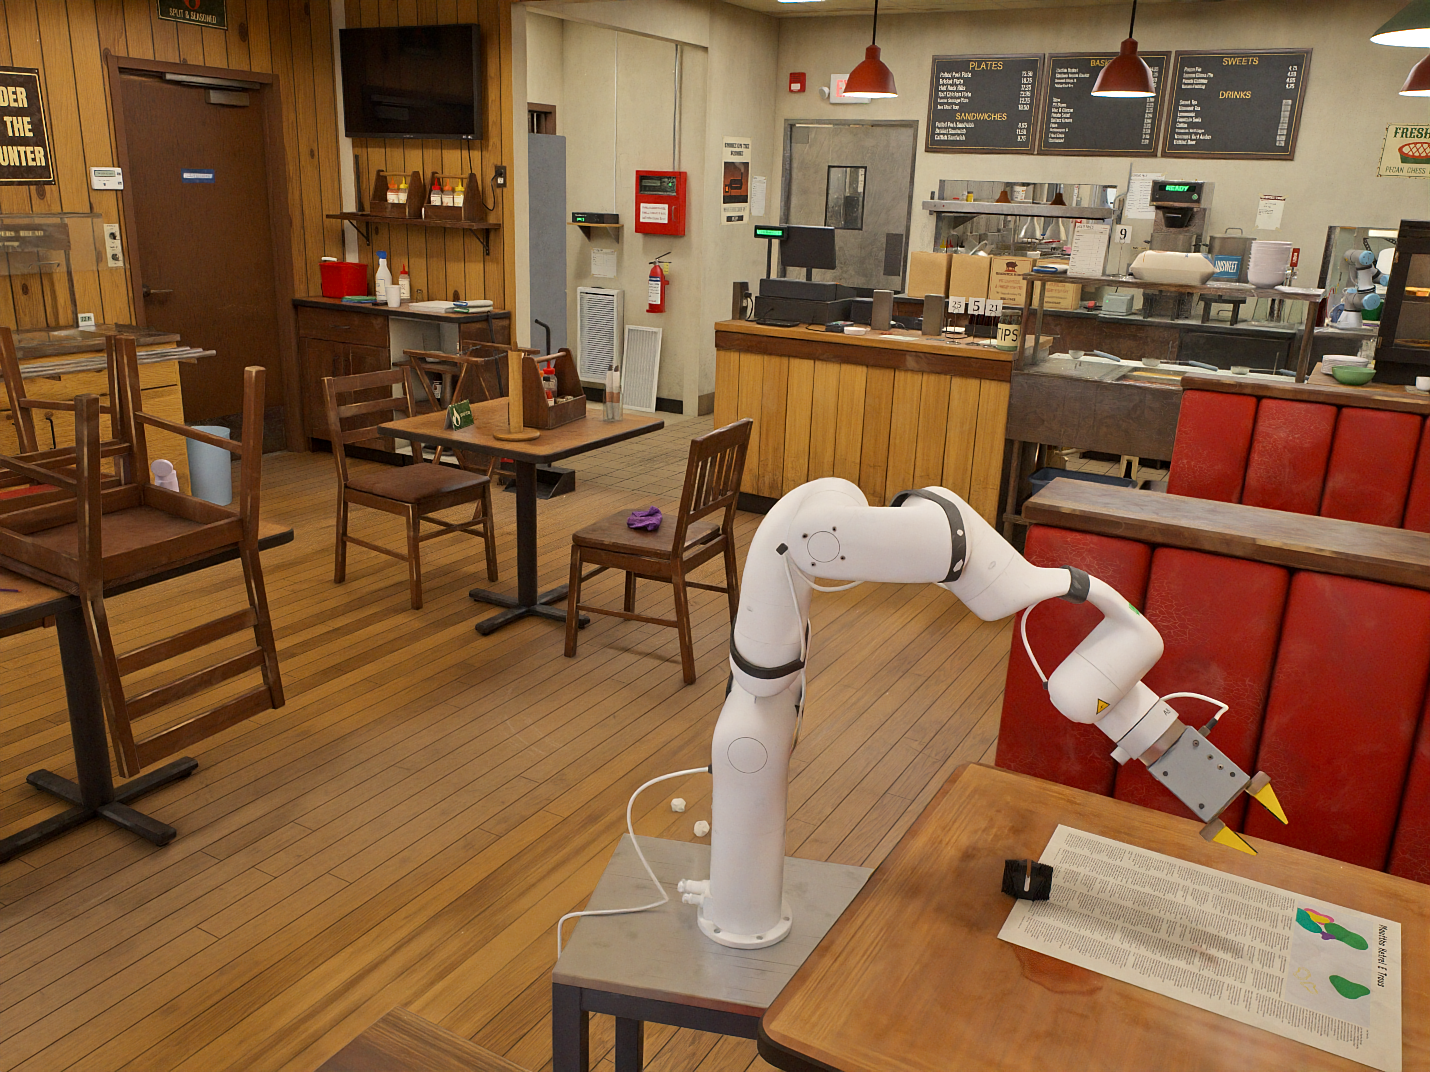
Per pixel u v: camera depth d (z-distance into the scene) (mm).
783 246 5771
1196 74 7020
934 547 1213
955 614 4586
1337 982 1348
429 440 3958
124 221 5599
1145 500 2189
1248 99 6915
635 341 8303
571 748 3405
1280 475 3628
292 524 5425
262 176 6322
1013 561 1283
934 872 1537
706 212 7850
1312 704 1960
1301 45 6734
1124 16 7158
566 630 4019
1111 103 7293
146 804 3028
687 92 7663
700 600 4638
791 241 5736
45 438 4829
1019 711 2217
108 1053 2182
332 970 2429
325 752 3330
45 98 5177
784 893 1567
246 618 2706
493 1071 743
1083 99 7369
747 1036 1368
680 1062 2211
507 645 4129
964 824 1656
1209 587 2013
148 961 2436
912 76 7891
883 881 1513
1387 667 1896
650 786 3209
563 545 5262
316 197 6567
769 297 5810
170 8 5612
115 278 5610
